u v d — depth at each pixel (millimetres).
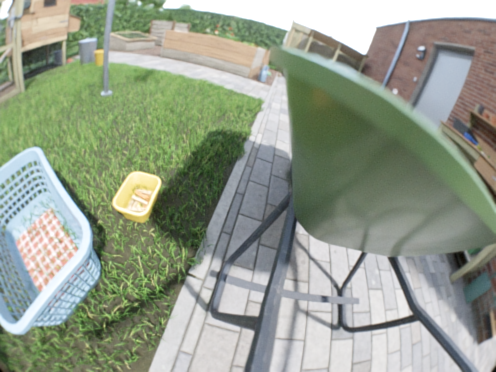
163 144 923
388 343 331
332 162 123
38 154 323
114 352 204
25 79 1059
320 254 663
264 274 547
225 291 468
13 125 506
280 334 386
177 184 709
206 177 833
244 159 1028
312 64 71
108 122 881
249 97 1955
